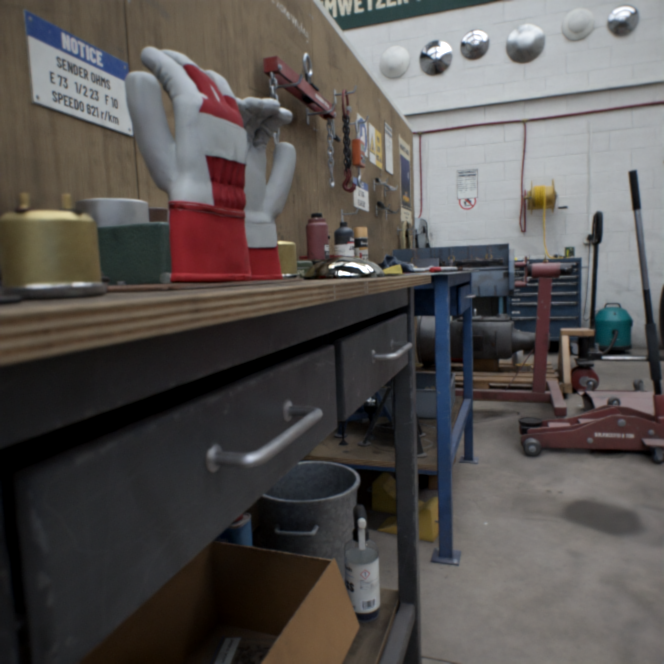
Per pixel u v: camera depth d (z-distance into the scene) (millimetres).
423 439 1904
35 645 246
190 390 682
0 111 864
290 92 1893
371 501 2122
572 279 5220
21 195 307
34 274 294
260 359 646
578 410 3329
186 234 503
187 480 346
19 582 257
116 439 286
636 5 5236
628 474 2294
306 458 1787
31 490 236
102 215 872
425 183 6058
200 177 516
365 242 2544
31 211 294
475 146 5846
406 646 1043
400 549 1129
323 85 2329
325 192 2351
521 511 1986
